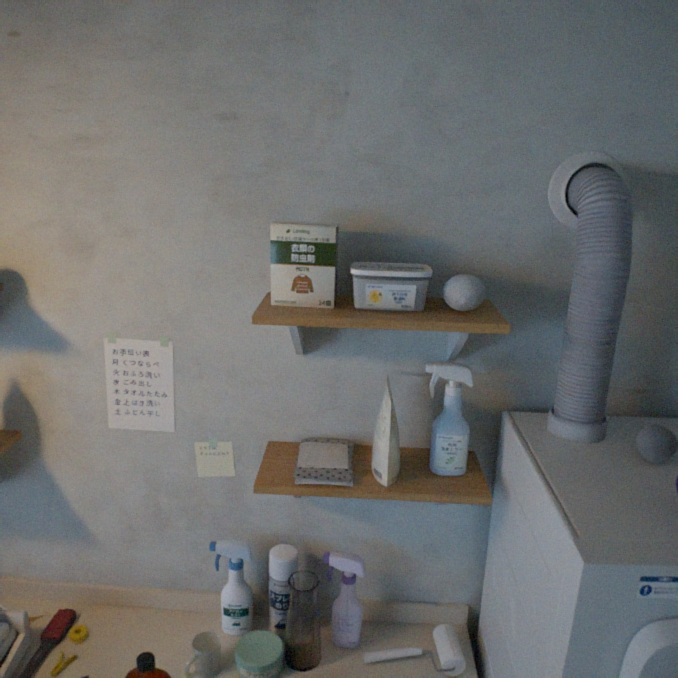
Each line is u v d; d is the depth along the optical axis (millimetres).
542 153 1177
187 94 1173
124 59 1160
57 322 1312
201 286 1277
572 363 1140
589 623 839
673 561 818
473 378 1309
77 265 1276
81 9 1137
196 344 1314
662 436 1054
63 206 1243
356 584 1466
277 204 1224
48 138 1206
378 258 1245
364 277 1139
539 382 1305
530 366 1296
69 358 1334
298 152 1194
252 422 1359
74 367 1340
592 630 843
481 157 1183
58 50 1159
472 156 1183
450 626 1398
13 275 1287
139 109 1184
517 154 1179
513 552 1162
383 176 1200
